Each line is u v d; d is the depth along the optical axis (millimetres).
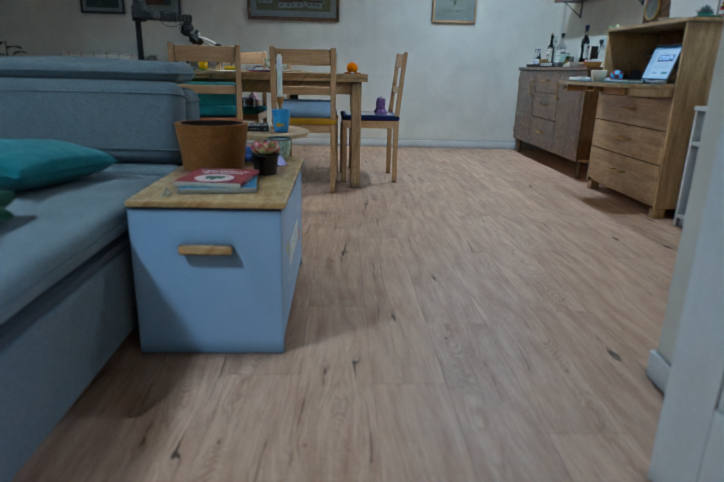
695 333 970
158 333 1530
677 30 3353
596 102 4069
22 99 1928
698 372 967
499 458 1159
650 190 3159
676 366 1017
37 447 1058
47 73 1942
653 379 1462
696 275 964
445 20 5481
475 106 5764
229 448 1169
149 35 5440
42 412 1071
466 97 5733
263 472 1102
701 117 2838
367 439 1208
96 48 5456
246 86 3557
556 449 1191
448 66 5635
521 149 5881
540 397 1382
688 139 3010
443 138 5850
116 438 1191
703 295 950
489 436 1228
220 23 5432
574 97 4221
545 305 1931
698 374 967
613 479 1107
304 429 1236
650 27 3261
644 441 1225
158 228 1441
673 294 1399
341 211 3135
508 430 1251
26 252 1090
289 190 1572
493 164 4874
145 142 1966
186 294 1499
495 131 5849
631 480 1106
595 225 2977
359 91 3582
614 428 1267
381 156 5165
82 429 1217
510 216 3120
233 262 1477
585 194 3745
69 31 5401
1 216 1211
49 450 1149
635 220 3101
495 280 2152
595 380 1465
